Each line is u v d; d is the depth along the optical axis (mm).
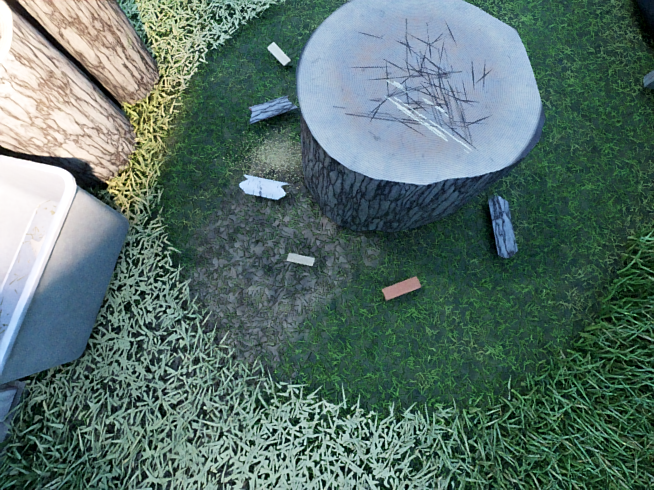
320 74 628
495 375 828
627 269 880
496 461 739
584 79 1020
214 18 1113
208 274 907
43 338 690
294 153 987
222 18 1112
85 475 759
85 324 817
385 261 903
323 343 857
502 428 799
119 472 761
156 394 838
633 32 1057
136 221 912
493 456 753
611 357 778
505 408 780
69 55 809
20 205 887
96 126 808
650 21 992
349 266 902
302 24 1097
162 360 827
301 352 853
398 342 853
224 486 785
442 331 856
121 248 932
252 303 886
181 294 896
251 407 796
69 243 704
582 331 847
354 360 845
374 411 816
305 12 1109
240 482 759
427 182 570
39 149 740
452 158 580
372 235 921
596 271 881
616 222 911
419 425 806
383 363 842
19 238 901
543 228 913
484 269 891
